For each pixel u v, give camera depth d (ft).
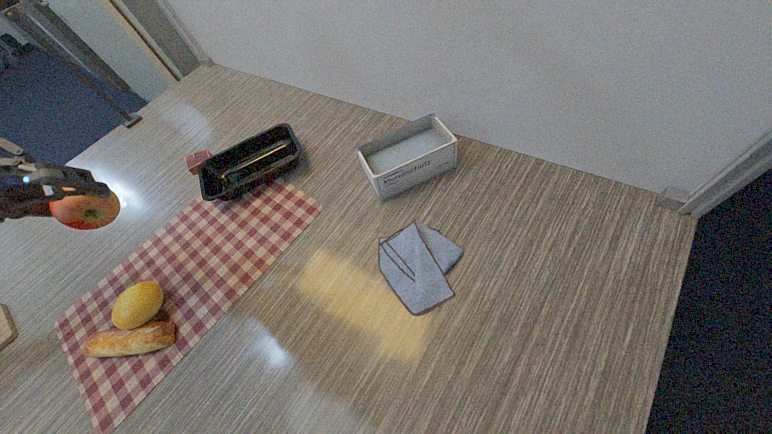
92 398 1.709
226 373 1.638
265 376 1.587
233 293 1.896
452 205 1.928
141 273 2.140
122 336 1.767
